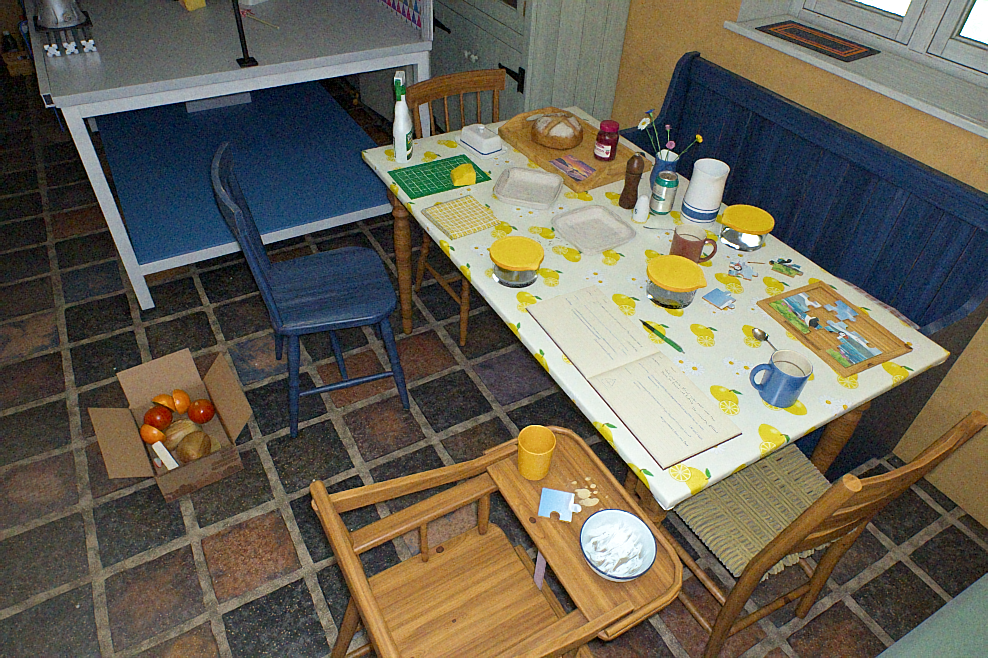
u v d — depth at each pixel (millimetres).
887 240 2032
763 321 1582
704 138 2550
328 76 2451
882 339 1544
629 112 2913
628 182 1890
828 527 1257
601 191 2012
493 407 2356
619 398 1365
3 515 1963
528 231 1833
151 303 2639
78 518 1965
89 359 2454
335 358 2510
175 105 3560
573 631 1001
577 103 2880
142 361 2459
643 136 2577
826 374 1455
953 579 1926
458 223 1834
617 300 1621
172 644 1707
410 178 2021
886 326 1586
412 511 1188
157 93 2199
